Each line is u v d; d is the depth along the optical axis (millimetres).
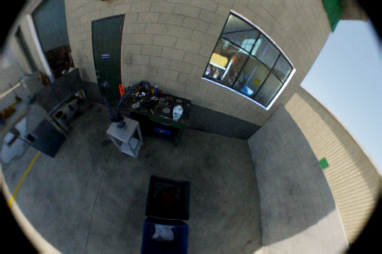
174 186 1313
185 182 1133
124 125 1084
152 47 1123
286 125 1506
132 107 1280
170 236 568
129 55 1158
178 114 1293
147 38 991
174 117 1361
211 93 1763
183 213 838
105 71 1278
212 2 561
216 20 788
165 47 1146
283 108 1668
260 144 2278
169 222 634
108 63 1165
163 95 1730
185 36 1022
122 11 499
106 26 593
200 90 1731
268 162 1757
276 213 731
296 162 958
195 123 2391
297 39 527
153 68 1408
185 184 1194
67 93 713
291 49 735
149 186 862
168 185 1293
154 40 1036
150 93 1636
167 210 912
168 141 1872
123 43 959
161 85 1665
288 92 1438
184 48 1173
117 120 928
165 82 1622
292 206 524
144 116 2066
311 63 672
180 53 1235
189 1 568
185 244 392
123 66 1294
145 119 2020
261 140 2284
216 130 2566
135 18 673
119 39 878
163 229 638
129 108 1245
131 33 861
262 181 1659
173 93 1795
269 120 2139
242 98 1780
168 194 1130
